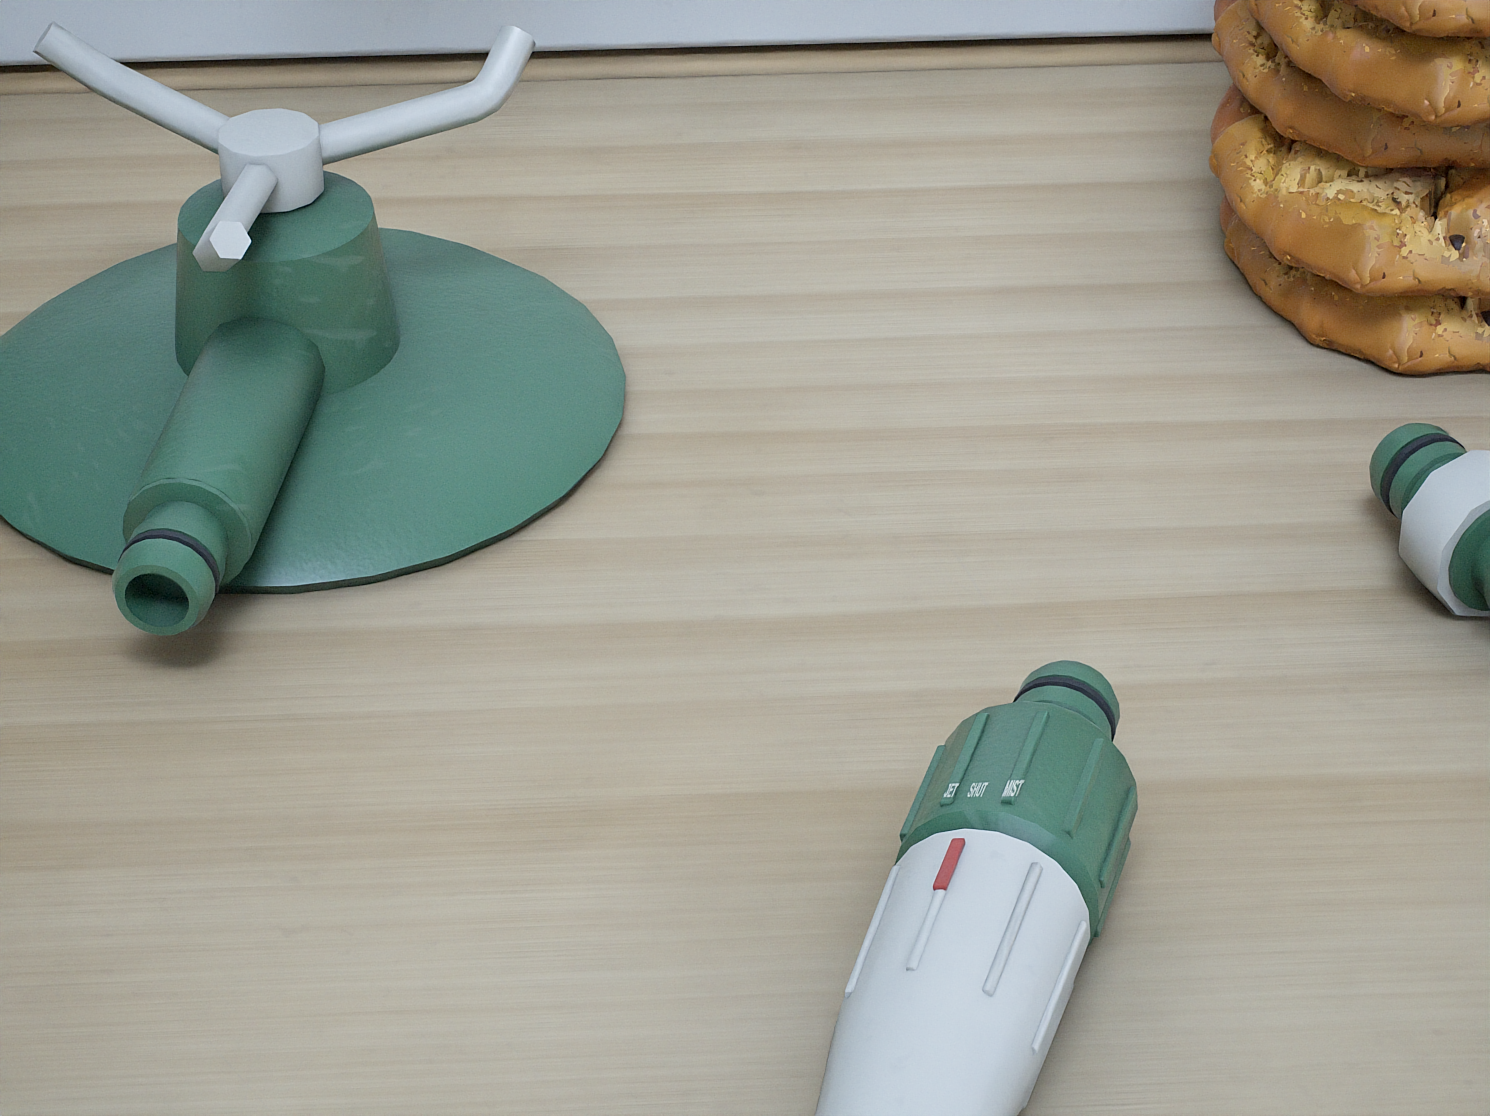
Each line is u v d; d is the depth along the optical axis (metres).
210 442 0.574
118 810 0.543
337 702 0.566
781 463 0.623
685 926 0.521
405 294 0.646
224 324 0.608
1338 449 0.626
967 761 0.507
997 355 0.653
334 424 0.610
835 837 0.538
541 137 0.723
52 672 0.573
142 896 0.527
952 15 0.749
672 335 0.659
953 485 0.617
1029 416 0.635
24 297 0.671
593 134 0.724
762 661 0.575
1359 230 0.630
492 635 0.581
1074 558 0.599
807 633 0.581
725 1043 0.500
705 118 0.730
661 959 0.515
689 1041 0.500
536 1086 0.493
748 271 0.678
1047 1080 0.494
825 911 0.524
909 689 0.568
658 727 0.560
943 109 0.733
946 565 0.597
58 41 0.620
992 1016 0.467
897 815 0.542
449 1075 0.495
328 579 0.589
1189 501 0.613
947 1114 0.454
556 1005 0.507
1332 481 0.618
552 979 0.511
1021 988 0.474
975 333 0.659
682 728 0.560
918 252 0.684
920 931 0.476
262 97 0.738
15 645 0.579
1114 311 0.666
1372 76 0.613
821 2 0.745
